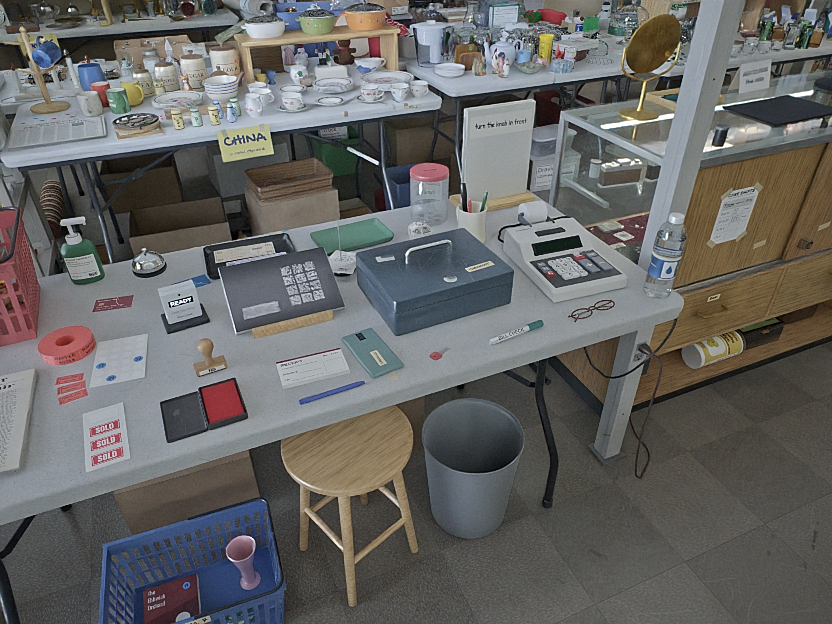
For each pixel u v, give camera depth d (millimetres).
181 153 4314
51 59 2557
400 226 1733
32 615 1557
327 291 1377
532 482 1891
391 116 2786
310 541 1726
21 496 966
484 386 2259
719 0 1192
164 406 1128
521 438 1635
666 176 1427
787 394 2211
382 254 1415
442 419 1749
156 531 1529
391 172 3284
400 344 1281
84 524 1779
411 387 1179
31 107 2681
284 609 1563
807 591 1592
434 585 1614
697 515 1787
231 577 1633
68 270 1464
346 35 2960
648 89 5589
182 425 1087
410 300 1263
